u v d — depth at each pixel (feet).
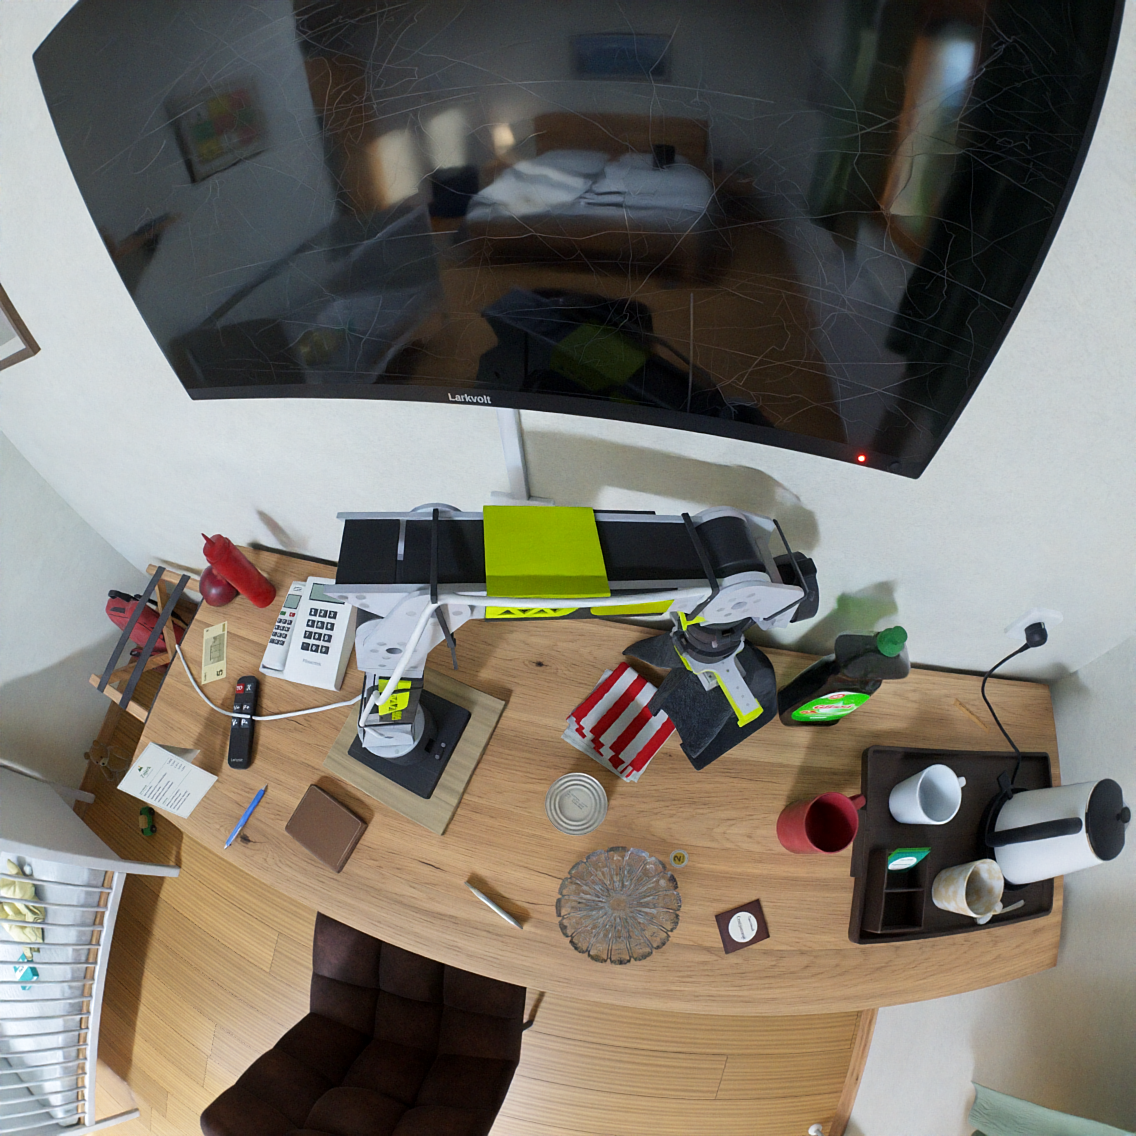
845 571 1.776
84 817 3.578
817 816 1.846
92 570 3.999
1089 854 0.966
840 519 1.542
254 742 2.100
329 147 0.624
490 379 1.093
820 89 0.423
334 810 1.883
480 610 0.942
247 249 0.829
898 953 1.413
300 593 2.464
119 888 2.595
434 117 0.578
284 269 0.879
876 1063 2.104
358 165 0.661
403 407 1.564
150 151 0.560
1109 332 0.623
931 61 0.306
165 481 2.447
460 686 2.235
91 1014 1.636
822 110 0.451
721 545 1.057
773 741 2.078
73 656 3.734
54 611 3.447
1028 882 1.304
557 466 1.669
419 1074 1.598
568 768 2.062
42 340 1.412
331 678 2.231
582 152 0.614
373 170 0.671
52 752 3.277
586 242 0.761
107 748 3.759
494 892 1.750
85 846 2.493
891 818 1.782
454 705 2.133
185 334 1.075
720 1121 2.219
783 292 0.749
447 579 0.890
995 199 0.439
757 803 1.922
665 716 2.139
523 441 1.598
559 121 0.570
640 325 0.892
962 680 2.144
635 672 2.255
